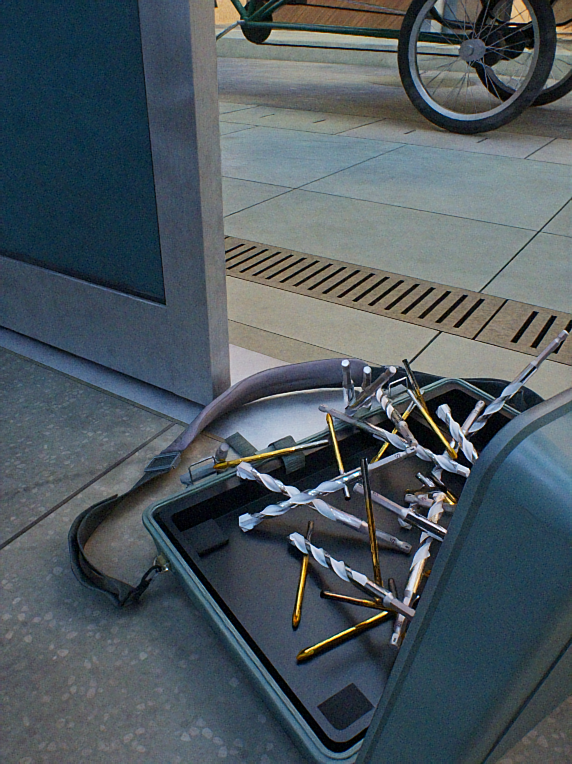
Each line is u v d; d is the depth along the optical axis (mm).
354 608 449
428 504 510
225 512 529
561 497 159
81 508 567
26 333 824
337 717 376
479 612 193
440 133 2136
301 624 438
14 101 663
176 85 530
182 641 450
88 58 583
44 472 609
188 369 677
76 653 441
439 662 218
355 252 1133
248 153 1840
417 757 254
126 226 651
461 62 3930
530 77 1940
